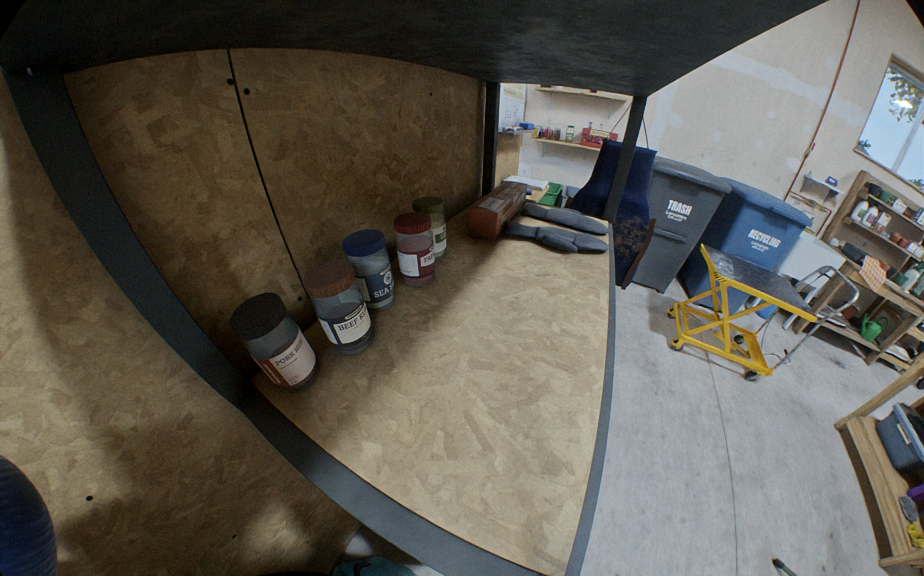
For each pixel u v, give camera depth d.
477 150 0.757
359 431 0.245
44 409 0.079
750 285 0.991
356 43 0.224
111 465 0.135
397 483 0.208
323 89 0.271
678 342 1.411
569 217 0.647
